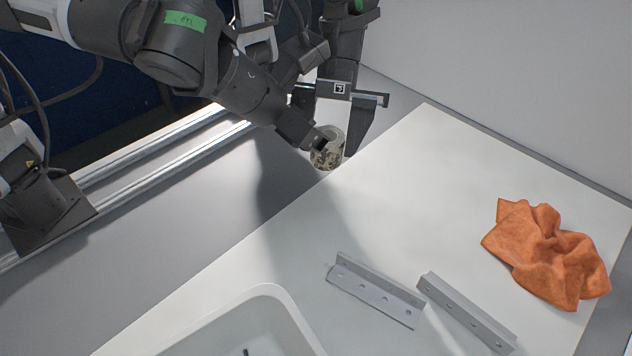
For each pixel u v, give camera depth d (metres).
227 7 1.968
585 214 0.726
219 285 0.602
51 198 0.624
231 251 0.646
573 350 0.550
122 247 0.646
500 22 0.756
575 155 0.787
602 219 0.718
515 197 0.750
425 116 0.921
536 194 0.757
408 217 0.707
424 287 0.592
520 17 0.725
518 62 0.771
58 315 0.563
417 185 0.764
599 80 0.687
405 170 0.792
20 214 0.610
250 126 0.861
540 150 0.835
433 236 0.680
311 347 0.467
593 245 0.623
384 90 0.993
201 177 0.762
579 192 0.764
